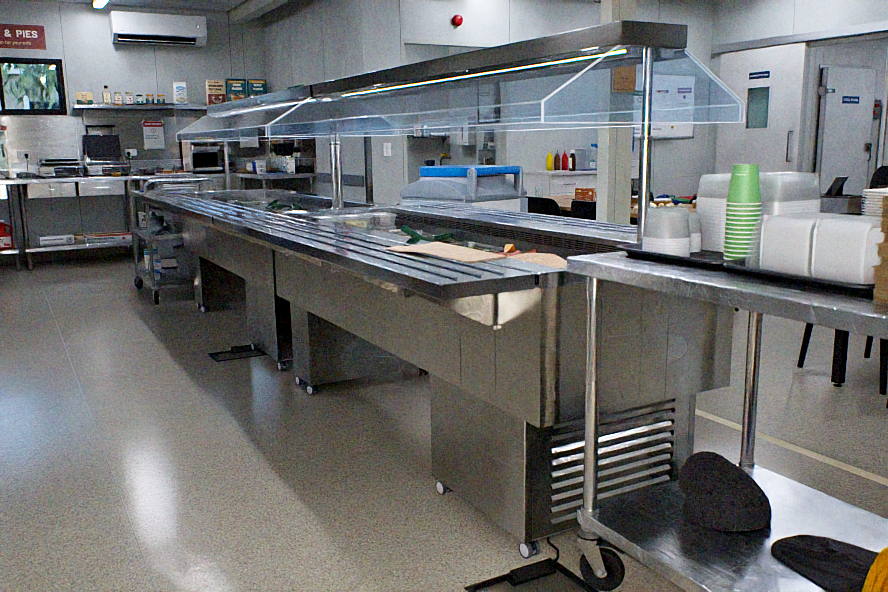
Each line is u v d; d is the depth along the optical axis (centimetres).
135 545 243.1
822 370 414.2
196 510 265.9
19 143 837.1
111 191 822.6
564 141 821.4
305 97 407.1
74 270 796.3
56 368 441.0
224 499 273.9
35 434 339.3
